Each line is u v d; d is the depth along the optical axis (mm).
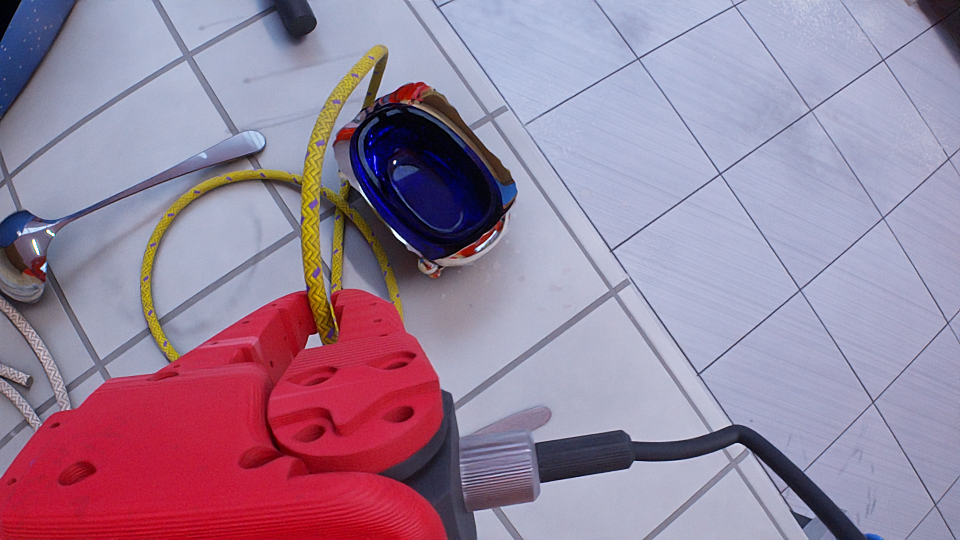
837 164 1348
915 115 1433
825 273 1298
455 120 229
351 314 115
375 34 264
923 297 1357
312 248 126
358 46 261
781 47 1359
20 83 214
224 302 234
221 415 58
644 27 1279
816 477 1227
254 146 241
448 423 70
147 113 235
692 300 1215
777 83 1341
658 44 1281
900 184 1386
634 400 268
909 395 1310
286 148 248
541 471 78
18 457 62
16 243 191
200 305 231
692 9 1316
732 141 1289
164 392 62
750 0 1359
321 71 256
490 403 253
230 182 238
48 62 226
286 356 122
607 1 1268
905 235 1368
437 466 63
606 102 1232
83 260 222
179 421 57
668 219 1228
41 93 224
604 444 80
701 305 1218
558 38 1228
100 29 234
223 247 236
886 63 1436
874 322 1312
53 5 212
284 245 242
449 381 250
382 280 250
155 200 232
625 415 266
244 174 237
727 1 1342
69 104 227
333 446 56
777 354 1243
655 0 1296
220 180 235
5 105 212
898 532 1257
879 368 1299
